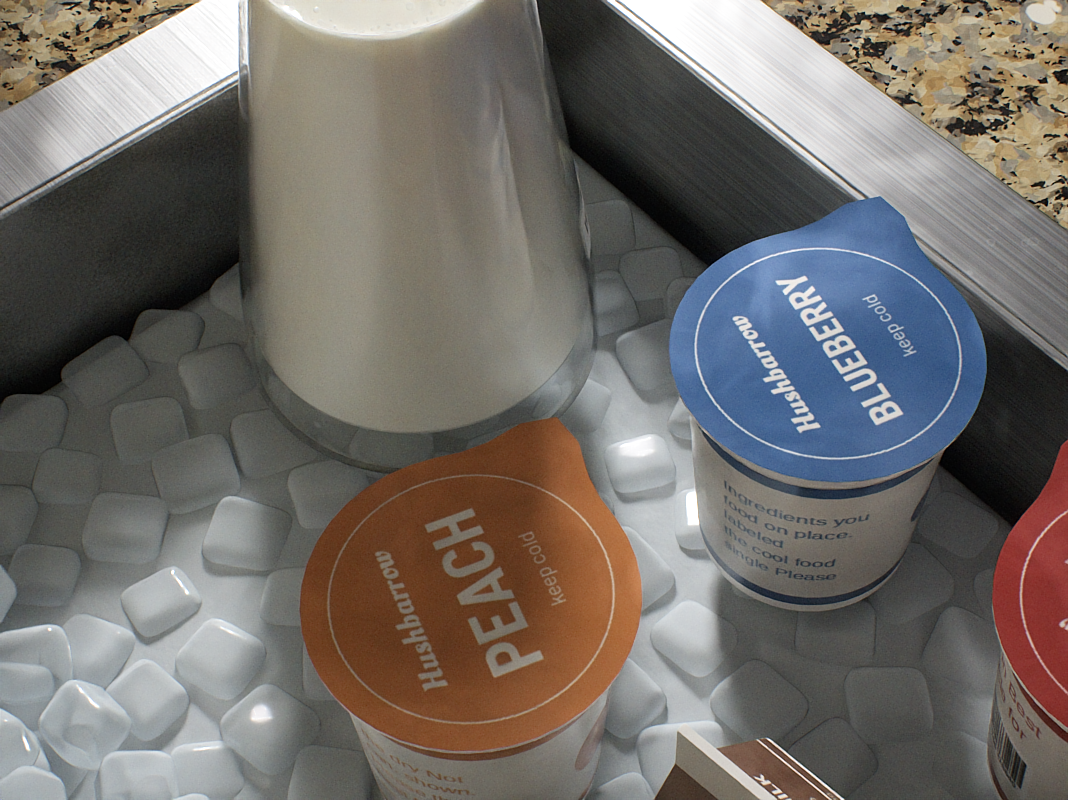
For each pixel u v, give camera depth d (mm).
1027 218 506
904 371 454
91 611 516
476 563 427
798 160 523
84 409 553
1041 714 416
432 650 415
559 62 596
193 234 569
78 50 553
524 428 446
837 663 502
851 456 441
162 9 561
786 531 466
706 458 468
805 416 447
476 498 436
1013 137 526
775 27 548
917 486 462
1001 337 494
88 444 546
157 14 560
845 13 554
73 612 516
